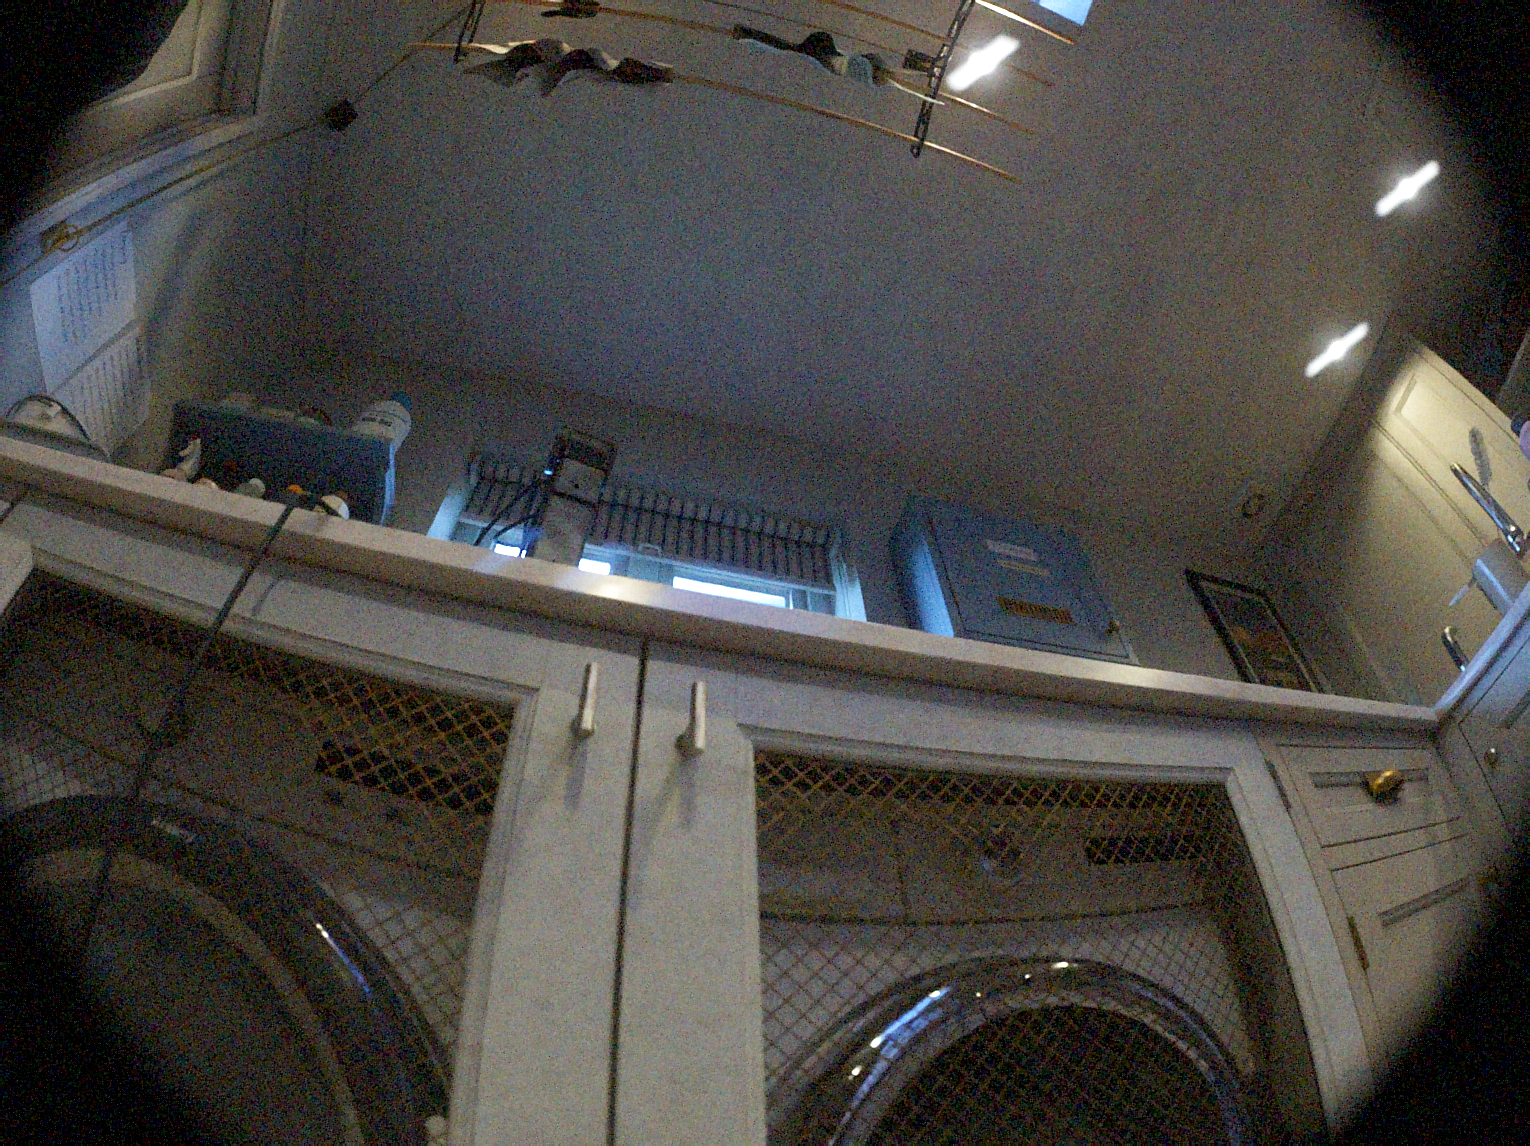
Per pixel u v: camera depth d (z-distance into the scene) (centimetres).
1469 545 150.2
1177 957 53.6
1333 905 48.3
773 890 49.8
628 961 35.4
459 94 149.7
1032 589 165.5
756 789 58.7
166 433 120.5
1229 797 58.2
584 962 34.6
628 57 111.9
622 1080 29.9
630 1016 32.9
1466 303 176.1
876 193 173.4
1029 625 153.0
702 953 37.0
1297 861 52.1
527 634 51.3
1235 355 200.2
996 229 179.0
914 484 217.8
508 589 51.9
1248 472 229.3
